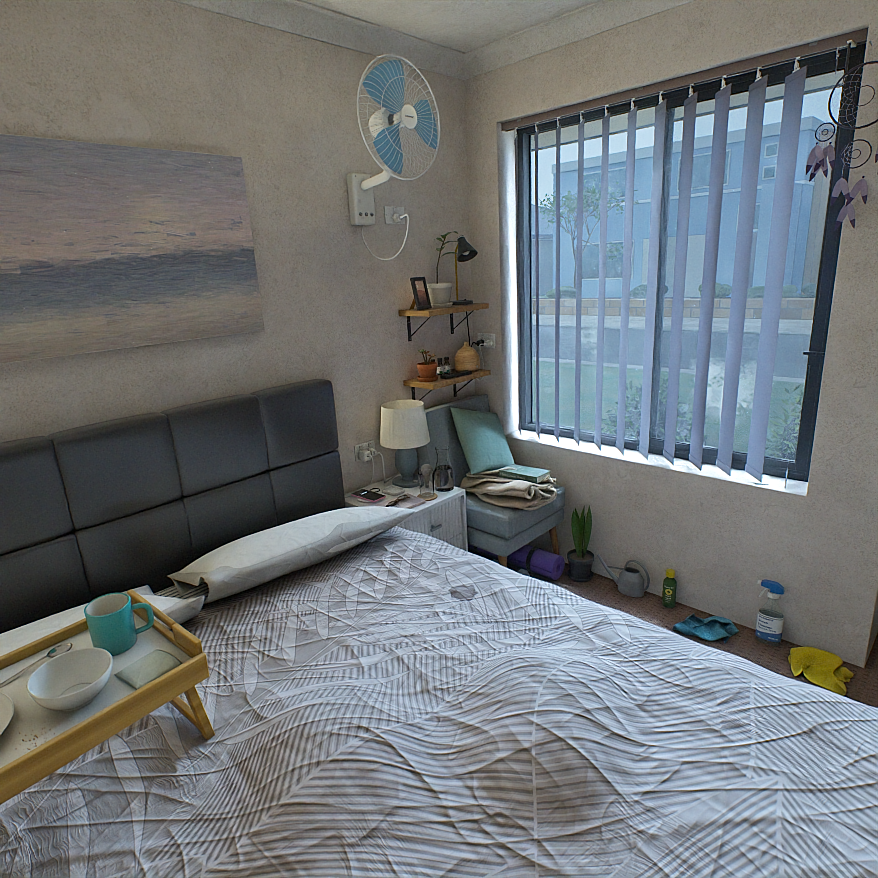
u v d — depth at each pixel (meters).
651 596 2.680
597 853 0.919
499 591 1.654
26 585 1.681
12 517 1.630
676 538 2.556
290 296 2.280
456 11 2.200
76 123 1.692
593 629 1.463
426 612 1.588
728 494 2.352
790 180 1.981
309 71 2.189
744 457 2.425
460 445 2.927
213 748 1.158
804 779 1.034
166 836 0.986
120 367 1.879
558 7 2.215
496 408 3.102
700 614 2.527
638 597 2.678
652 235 2.390
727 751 1.098
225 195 2.001
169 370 1.992
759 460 2.268
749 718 1.168
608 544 2.811
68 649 1.161
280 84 2.115
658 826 0.958
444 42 2.499
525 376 3.105
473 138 2.801
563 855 0.918
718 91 2.115
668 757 1.088
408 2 2.103
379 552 1.944
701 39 2.043
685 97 2.262
